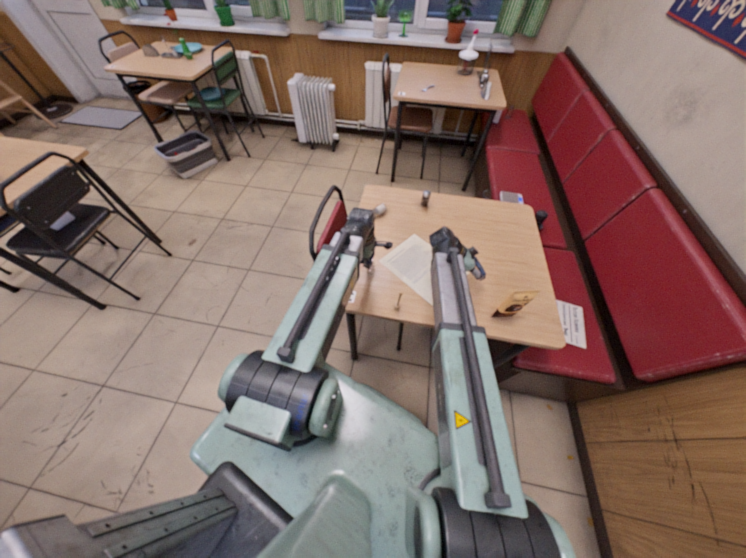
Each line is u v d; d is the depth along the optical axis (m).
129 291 1.689
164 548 0.268
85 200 2.309
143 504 1.170
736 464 0.743
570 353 1.102
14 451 1.275
